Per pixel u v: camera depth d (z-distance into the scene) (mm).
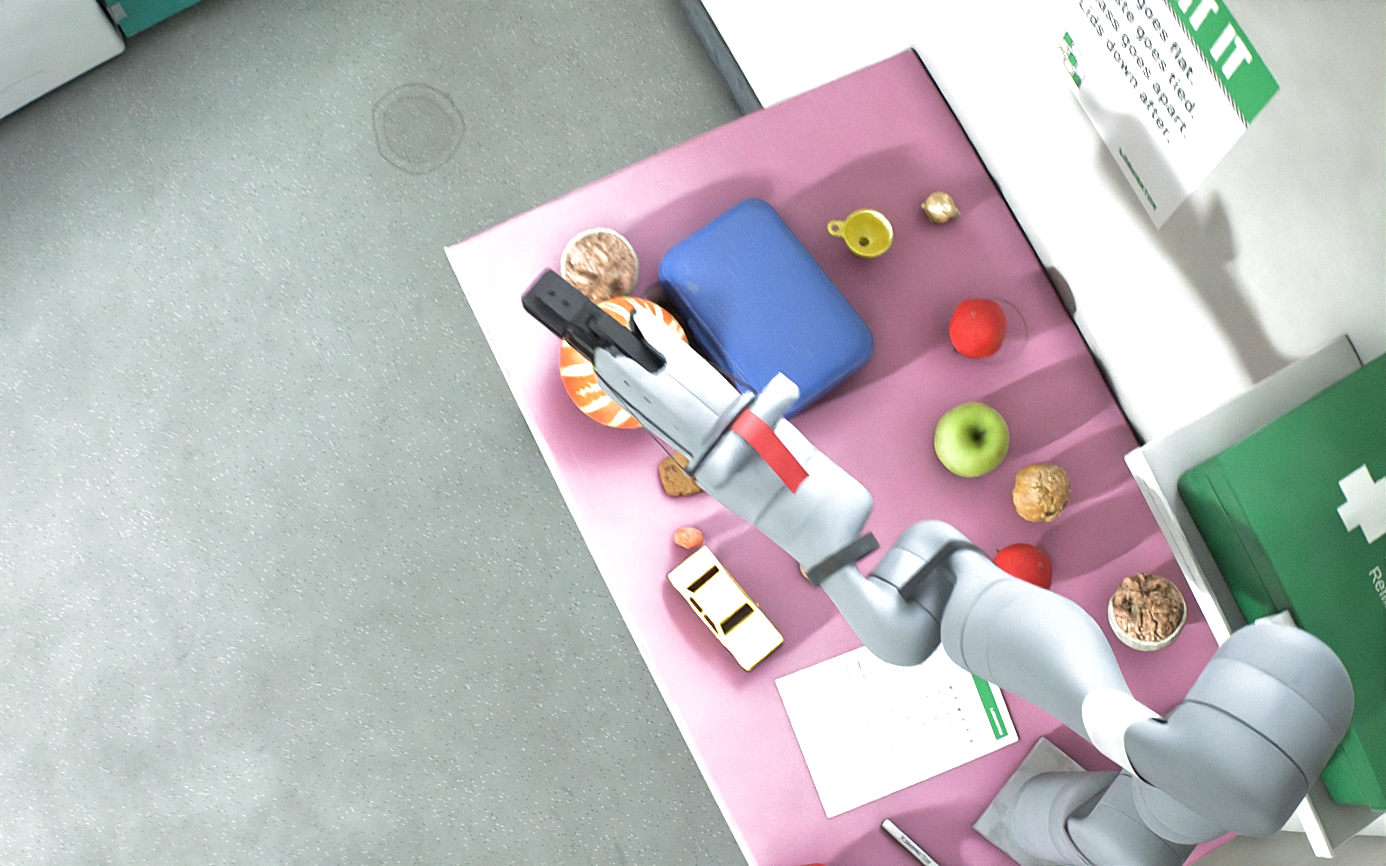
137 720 2127
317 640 2168
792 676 1453
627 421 1432
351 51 2367
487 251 1530
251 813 2108
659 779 2151
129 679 2139
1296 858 1433
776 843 1420
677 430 1013
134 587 2169
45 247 2274
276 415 2235
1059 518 1500
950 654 951
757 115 1576
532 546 2213
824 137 1574
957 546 981
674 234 1543
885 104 1586
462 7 2392
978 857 1426
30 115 2321
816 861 1418
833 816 1428
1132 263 1359
